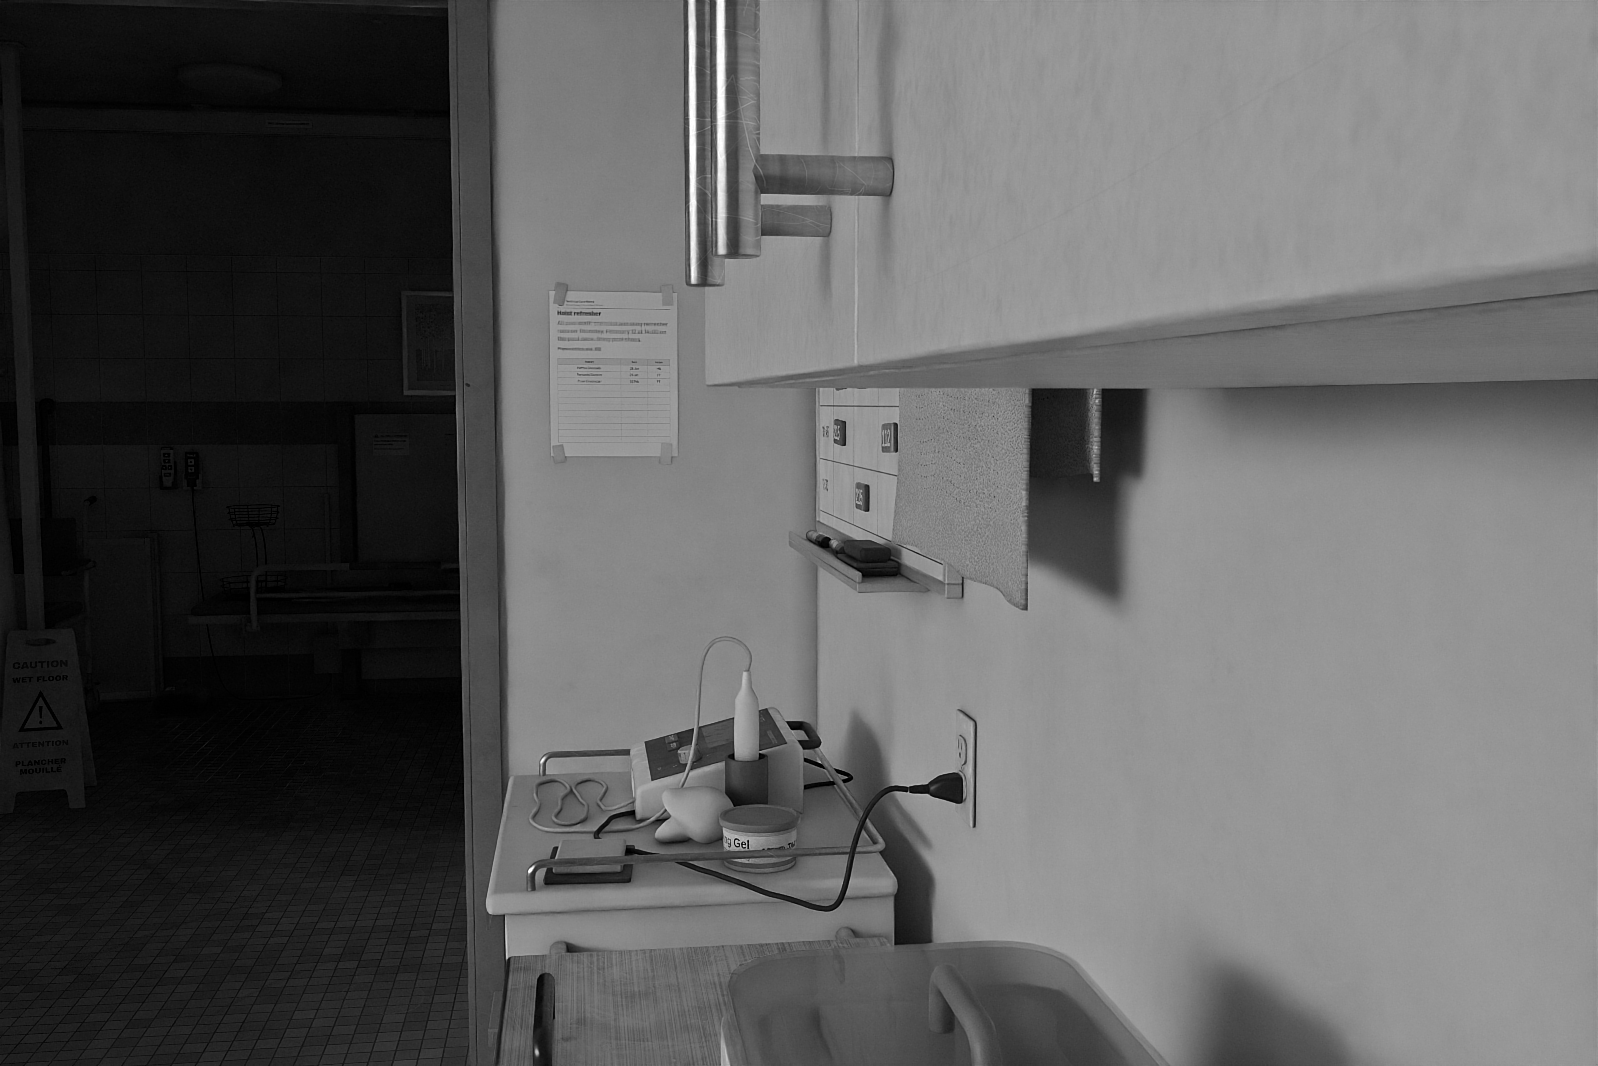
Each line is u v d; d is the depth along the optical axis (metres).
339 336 7.295
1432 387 0.740
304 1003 3.608
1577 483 0.633
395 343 7.334
